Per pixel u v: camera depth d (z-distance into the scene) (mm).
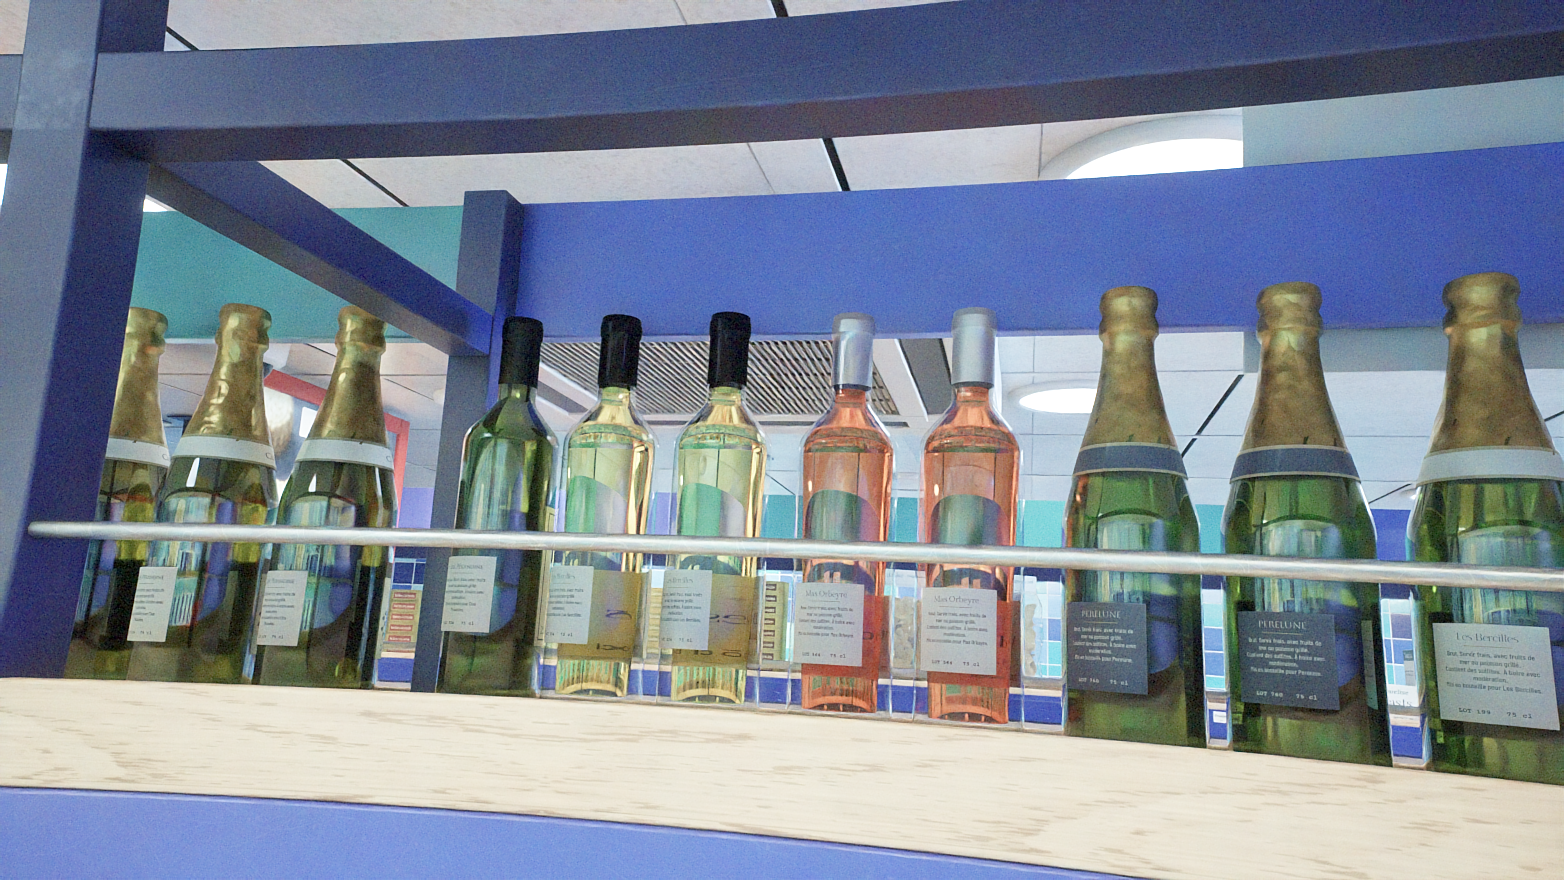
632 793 441
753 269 950
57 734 503
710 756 437
